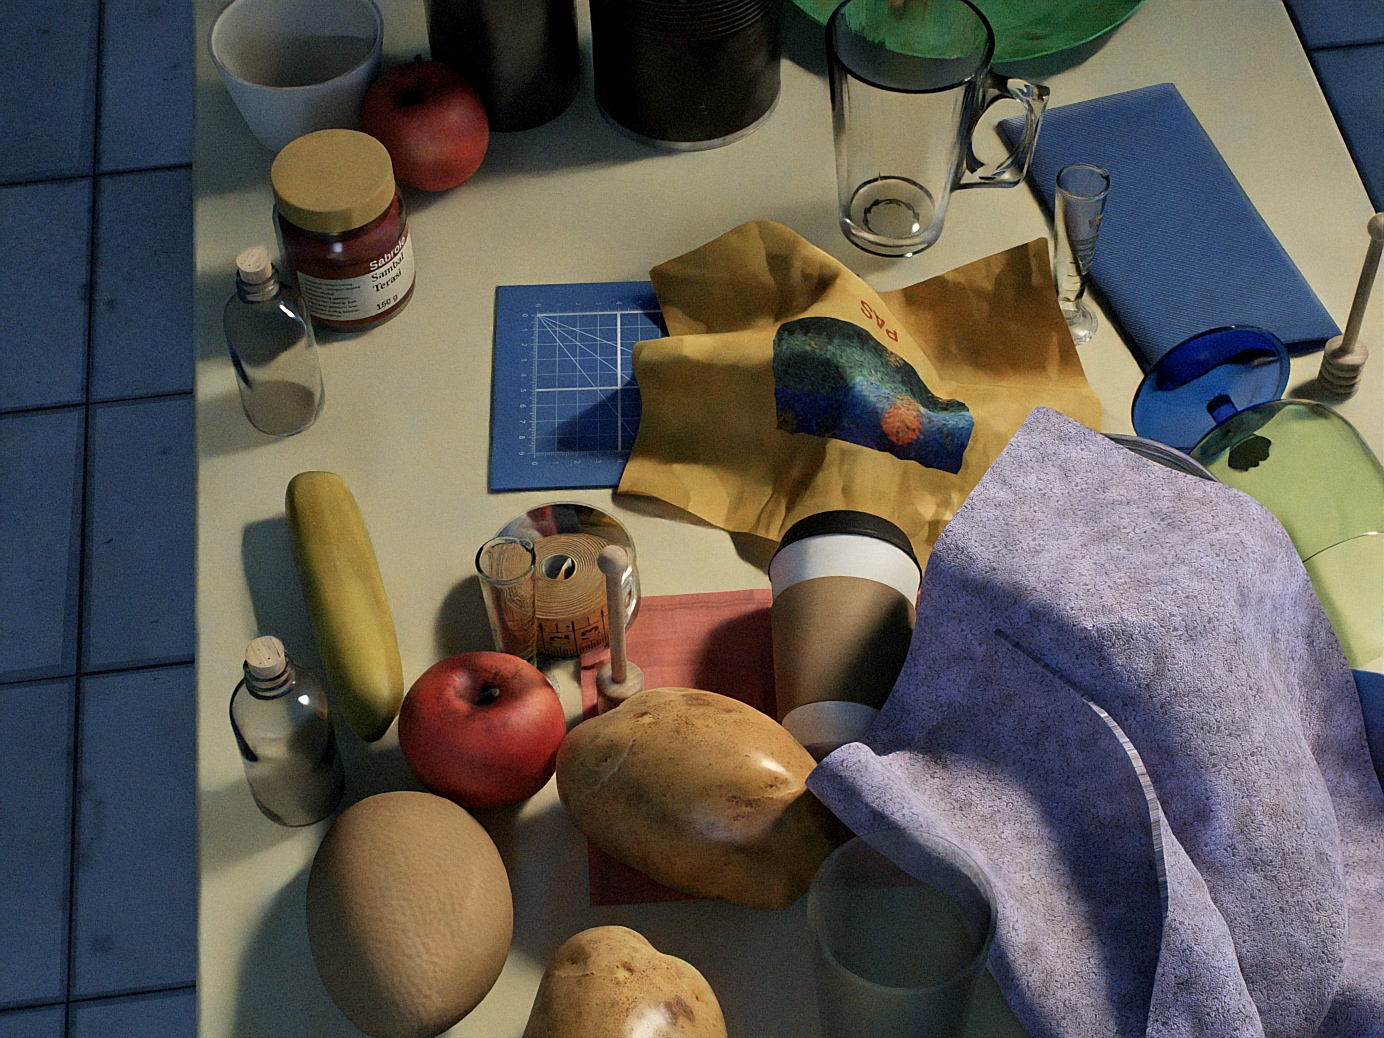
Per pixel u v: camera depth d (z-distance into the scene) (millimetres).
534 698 1014
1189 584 955
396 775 1054
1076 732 955
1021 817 955
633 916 1009
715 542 1131
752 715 991
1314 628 997
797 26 1360
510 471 1157
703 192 1278
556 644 1084
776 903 977
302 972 995
